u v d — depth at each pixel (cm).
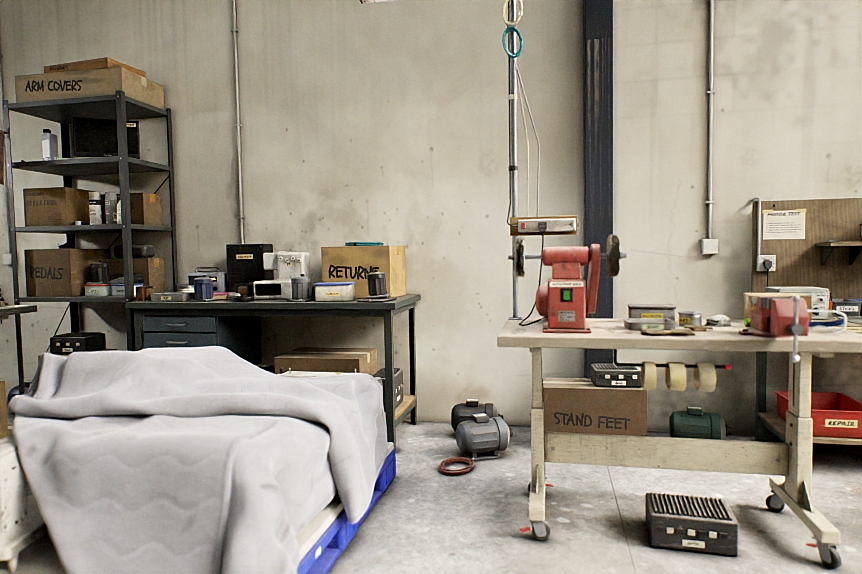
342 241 364.8
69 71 347.2
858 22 299.5
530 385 345.5
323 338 371.3
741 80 312.4
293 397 190.1
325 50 359.9
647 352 330.5
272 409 187.1
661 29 319.2
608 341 192.7
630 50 323.2
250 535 142.0
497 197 343.1
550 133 334.7
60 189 355.1
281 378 252.5
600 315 320.3
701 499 213.0
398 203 355.9
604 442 226.6
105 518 155.4
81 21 394.7
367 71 355.1
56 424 175.6
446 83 345.5
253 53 370.0
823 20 302.7
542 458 224.5
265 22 367.1
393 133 354.0
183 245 388.4
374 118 355.9
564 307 204.8
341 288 309.8
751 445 215.6
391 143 354.6
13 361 422.8
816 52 304.2
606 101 313.2
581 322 203.9
